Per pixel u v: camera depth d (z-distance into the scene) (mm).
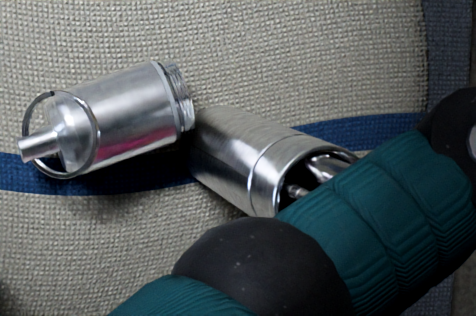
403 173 115
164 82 274
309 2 302
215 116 283
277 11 301
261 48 301
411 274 111
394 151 118
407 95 308
